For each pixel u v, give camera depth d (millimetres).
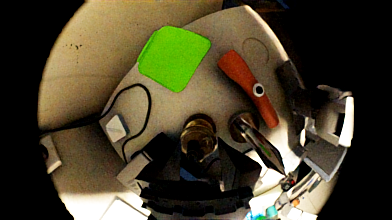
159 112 193
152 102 189
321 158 147
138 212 178
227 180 81
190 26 138
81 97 127
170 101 184
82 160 126
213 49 149
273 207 270
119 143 239
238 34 132
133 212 163
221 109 177
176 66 94
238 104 171
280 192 239
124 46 136
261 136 103
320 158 155
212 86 168
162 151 145
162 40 88
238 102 170
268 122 148
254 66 147
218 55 151
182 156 187
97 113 266
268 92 156
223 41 141
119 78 227
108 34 75
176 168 101
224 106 175
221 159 108
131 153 241
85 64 80
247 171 55
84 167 121
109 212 92
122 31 94
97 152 201
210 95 173
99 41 71
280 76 130
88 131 197
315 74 539
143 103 192
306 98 92
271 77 146
